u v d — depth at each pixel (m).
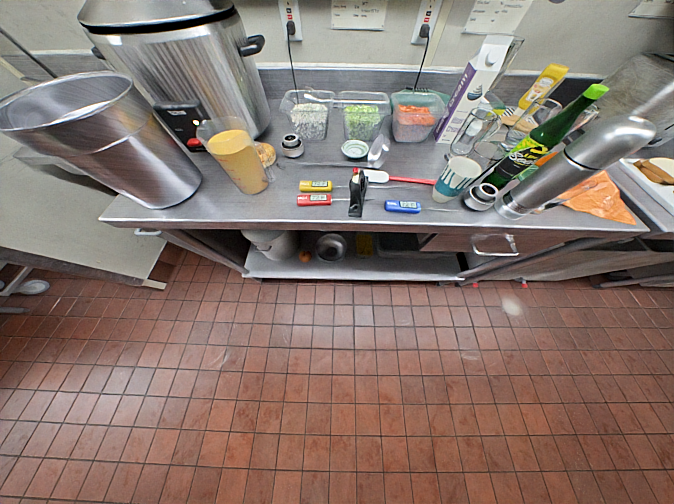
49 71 0.575
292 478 0.808
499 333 1.111
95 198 0.858
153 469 0.813
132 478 0.798
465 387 0.978
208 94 0.384
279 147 0.539
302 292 1.231
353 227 0.425
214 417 0.909
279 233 0.833
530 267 0.887
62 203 0.750
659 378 0.992
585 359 1.040
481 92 0.426
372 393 0.966
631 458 0.835
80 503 0.757
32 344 1.055
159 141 0.339
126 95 0.274
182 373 0.999
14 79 0.621
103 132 0.263
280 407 0.934
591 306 1.192
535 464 0.829
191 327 1.116
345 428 0.895
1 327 1.100
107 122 0.261
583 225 0.408
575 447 0.856
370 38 0.548
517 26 0.510
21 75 0.631
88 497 0.766
